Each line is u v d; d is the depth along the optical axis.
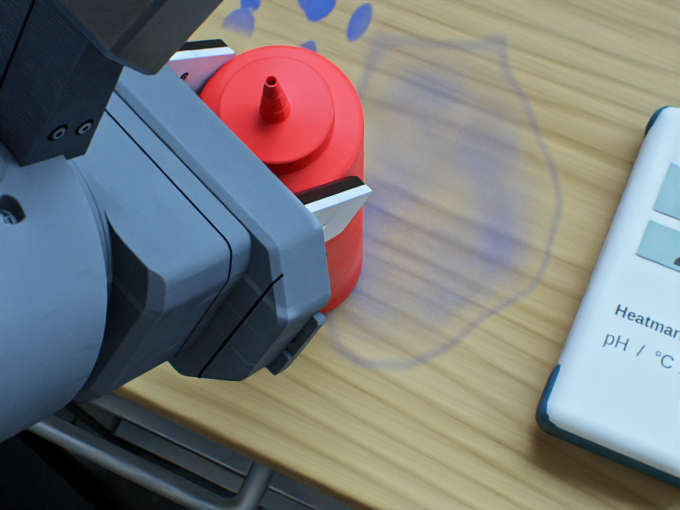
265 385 0.552
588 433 0.518
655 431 0.516
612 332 0.527
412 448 0.544
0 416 0.275
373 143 0.582
